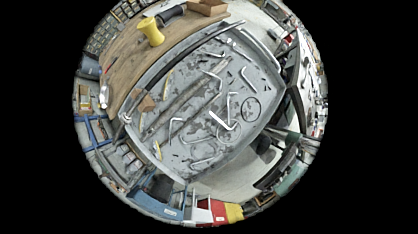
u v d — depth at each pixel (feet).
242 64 0.908
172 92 0.893
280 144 3.544
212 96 0.891
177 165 0.853
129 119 0.689
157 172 3.487
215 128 0.877
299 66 0.774
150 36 0.718
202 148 0.866
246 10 4.077
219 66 0.822
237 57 0.912
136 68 0.910
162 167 0.798
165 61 0.905
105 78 0.910
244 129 0.875
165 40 0.927
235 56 0.913
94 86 2.977
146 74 0.817
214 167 0.815
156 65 0.841
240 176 3.470
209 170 0.815
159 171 3.494
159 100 0.889
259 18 4.038
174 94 0.892
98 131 2.109
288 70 1.421
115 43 0.951
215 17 0.952
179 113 0.883
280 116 3.068
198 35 0.890
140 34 0.942
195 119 0.881
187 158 0.859
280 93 0.853
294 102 0.994
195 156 0.856
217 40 0.923
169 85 0.878
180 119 0.854
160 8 0.921
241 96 0.891
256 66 0.908
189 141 0.870
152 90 0.894
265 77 0.903
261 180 0.531
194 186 3.443
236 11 4.022
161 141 0.868
